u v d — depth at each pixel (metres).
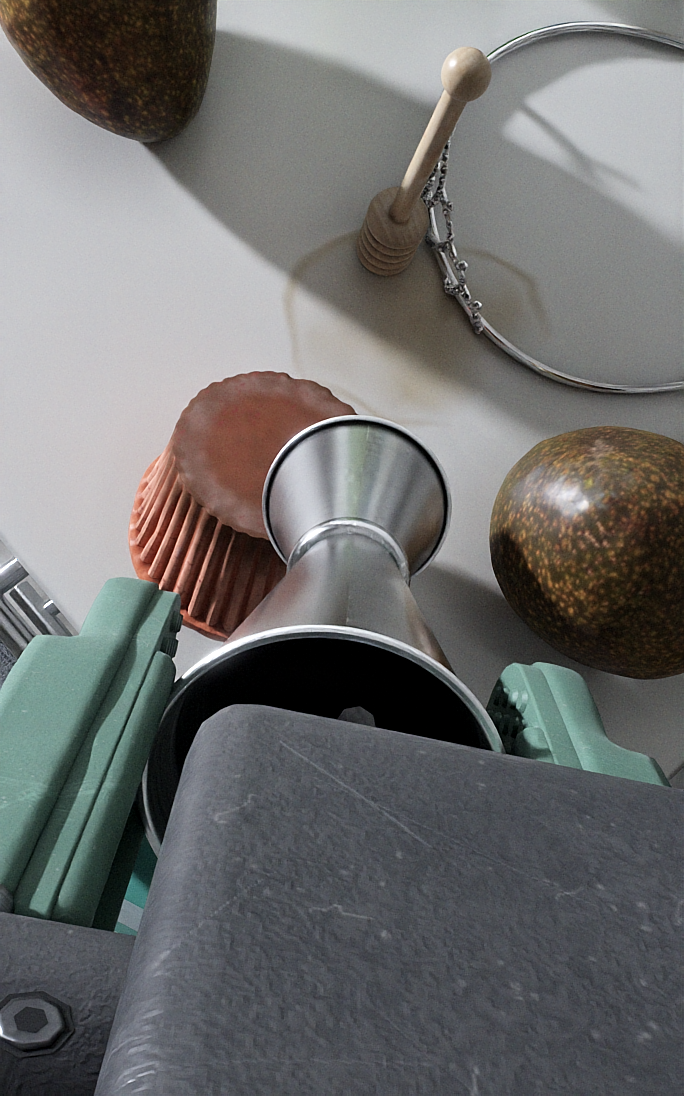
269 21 0.354
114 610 0.130
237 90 0.350
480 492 0.345
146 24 0.292
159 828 0.131
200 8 0.302
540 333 0.355
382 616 0.133
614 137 0.368
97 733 0.104
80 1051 0.056
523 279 0.356
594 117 0.368
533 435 0.351
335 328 0.345
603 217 0.364
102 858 0.089
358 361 0.345
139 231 0.339
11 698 0.106
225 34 0.351
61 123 0.339
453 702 0.149
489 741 0.123
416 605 0.159
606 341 0.359
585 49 0.371
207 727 0.051
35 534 0.323
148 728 0.109
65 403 0.329
